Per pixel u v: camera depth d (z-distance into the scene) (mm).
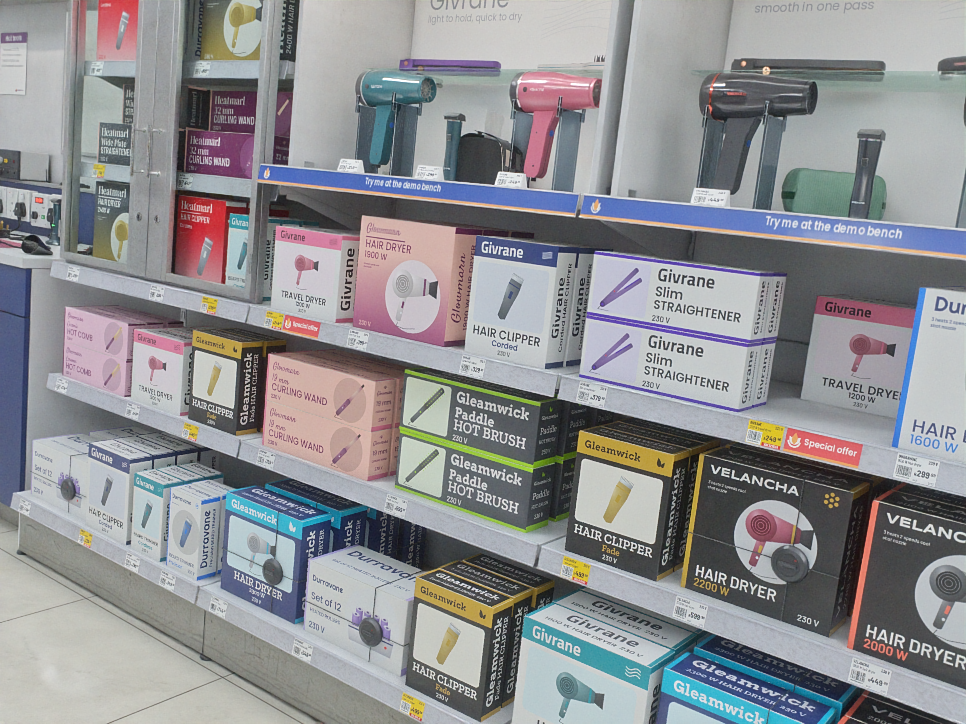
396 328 2111
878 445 1502
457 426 2048
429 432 2096
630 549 1799
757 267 2086
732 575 1699
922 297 1468
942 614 1480
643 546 1782
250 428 2496
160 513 2510
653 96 1869
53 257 3007
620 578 1792
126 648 2467
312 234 2248
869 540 1540
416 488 2131
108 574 2685
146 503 2544
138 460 2597
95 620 2600
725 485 1696
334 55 2397
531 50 2377
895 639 1525
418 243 2057
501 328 1941
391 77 2285
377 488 2149
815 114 1978
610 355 1797
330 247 2215
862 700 1637
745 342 1641
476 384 2039
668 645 1770
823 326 1828
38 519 2832
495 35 2438
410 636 2010
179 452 2703
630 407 1752
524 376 1889
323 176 2183
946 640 1479
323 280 2235
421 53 2584
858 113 1928
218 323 3190
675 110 1951
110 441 2722
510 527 1982
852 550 1624
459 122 2145
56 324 3026
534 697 1831
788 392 1925
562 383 1838
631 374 1773
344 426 2227
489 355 1964
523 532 1963
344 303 2233
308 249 2259
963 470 1430
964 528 1454
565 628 1795
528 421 1939
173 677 2351
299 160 2368
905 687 1498
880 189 1817
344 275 2217
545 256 1868
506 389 2019
